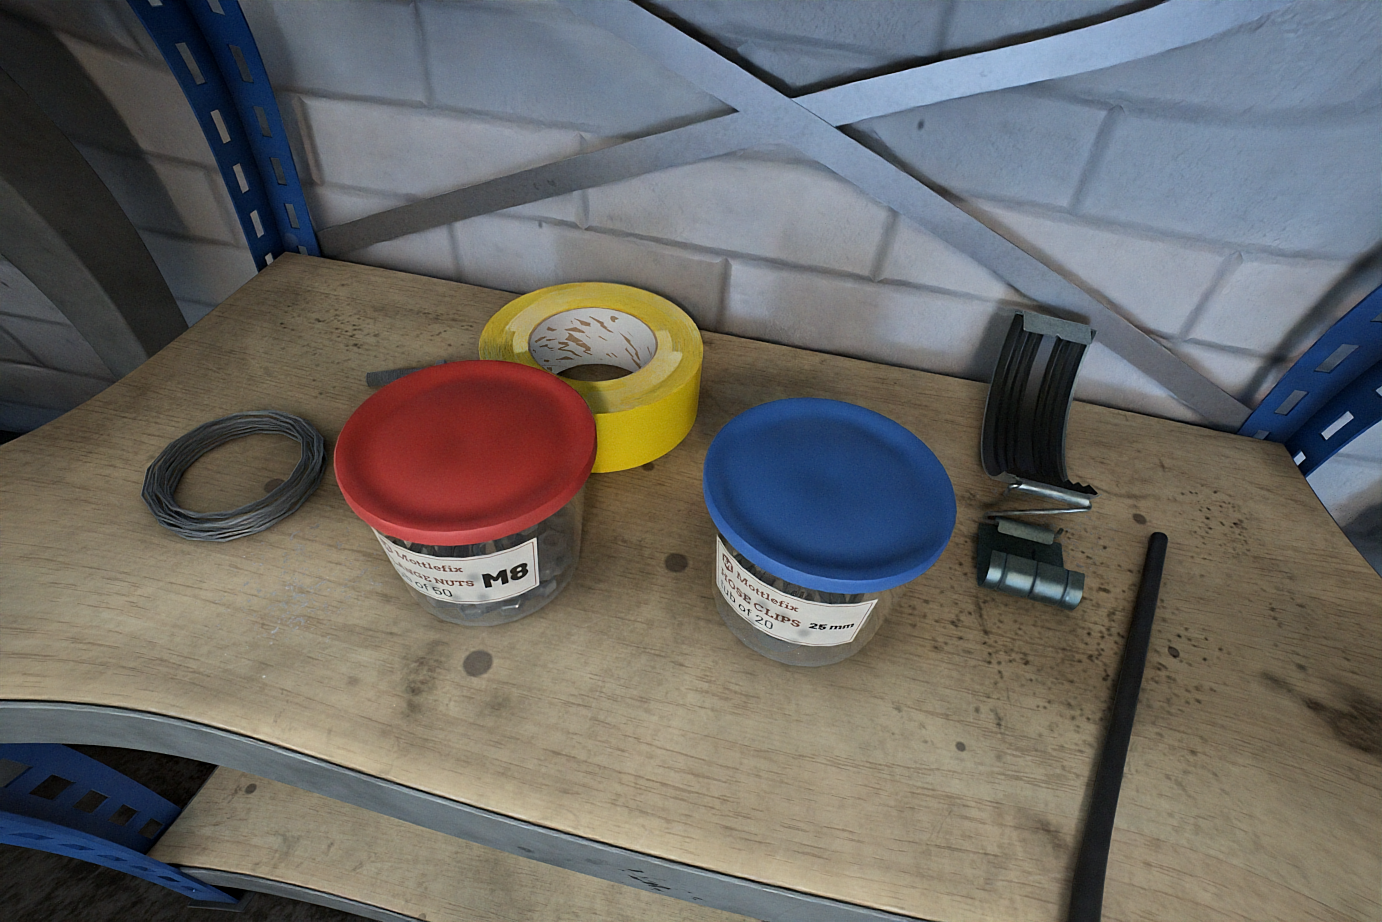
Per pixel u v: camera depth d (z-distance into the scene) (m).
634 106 0.473
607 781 0.298
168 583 0.346
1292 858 0.300
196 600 0.341
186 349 0.477
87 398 0.848
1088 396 0.549
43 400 0.868
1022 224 0.471
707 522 0.404
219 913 0.644
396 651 0.333
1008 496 0.438
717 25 0.428
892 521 0.298
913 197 0.445
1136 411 0.548
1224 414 0.499
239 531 0.368
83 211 0.507
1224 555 0.416
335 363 0.479
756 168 0.484
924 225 0.456
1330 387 0.467
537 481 0.300
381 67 0.489
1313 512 0.449
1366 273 0.447
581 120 0.487
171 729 0.306
